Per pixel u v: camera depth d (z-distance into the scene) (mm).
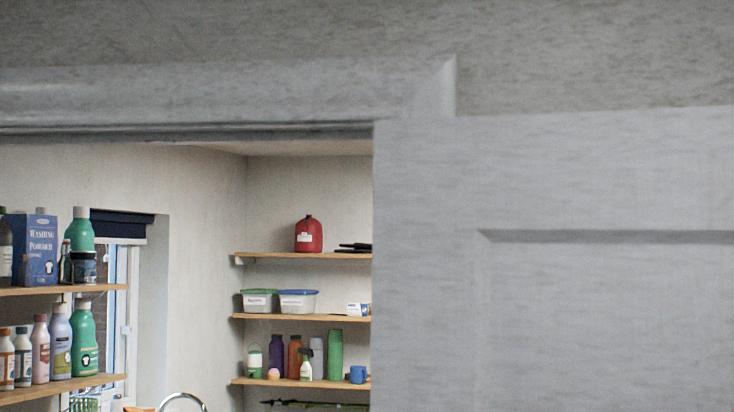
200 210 5419
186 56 1381
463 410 1178
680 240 1100
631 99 1243
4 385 3586
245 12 1364
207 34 1375
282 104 1336
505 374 1168
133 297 5072
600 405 1122
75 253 3933
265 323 5931
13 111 1427
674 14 1235
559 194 1146
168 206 5083
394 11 1316
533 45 1273
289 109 1331
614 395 1116
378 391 1219
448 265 1192
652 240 1112
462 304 1183
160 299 5091
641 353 1107
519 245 1170
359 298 5807
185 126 1378
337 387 5547
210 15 1375
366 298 5797
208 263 5512
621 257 1124
